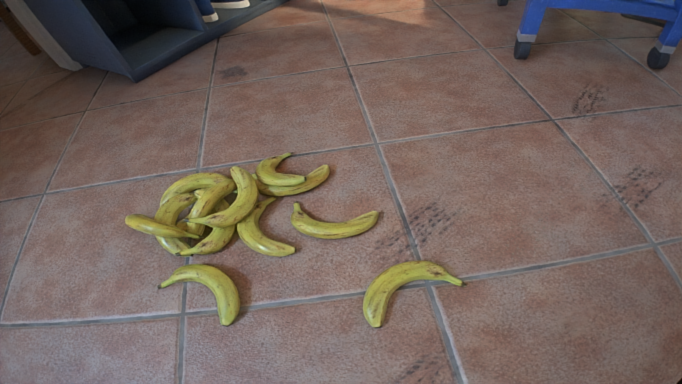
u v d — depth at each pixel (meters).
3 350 0.493
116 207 0.675
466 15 1.043
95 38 0.827
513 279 0.495
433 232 0.561
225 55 1.030
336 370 0.442
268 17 1.185
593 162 0.614
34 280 0.581
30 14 0.894
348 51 0.960
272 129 0.774
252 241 0.557
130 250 0.603
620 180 0.582
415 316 0.478
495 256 0.522
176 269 0.551
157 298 0.537
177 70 1.007
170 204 0.591
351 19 1.098
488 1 1.103
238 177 0.603
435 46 0.932
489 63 0.853
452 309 0.478
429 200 0.603
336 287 0.519
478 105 0.751
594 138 0.653
